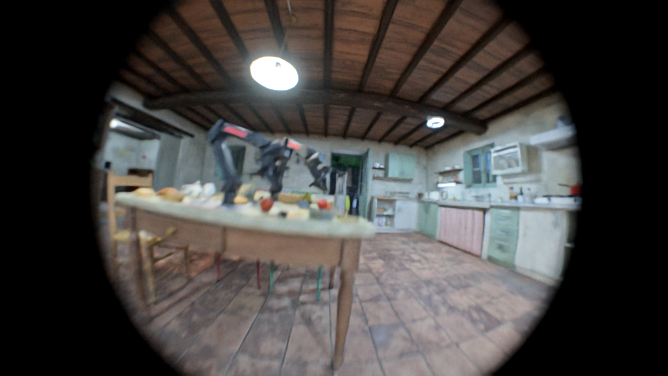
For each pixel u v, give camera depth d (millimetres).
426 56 1258
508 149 1723
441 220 2633
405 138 3463
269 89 1894
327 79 1765
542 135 1044
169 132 2674
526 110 1409
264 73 983
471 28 820
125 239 568
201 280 972
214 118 2952
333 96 1943
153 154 3559
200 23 886
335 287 1230
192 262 1191
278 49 1343
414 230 3534
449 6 694
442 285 1194
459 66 1201
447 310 850
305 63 1567
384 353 576
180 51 1129
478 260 1661
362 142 4009
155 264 950
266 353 530
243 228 517
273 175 624
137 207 479
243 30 1060
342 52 1385
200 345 464
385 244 2580
